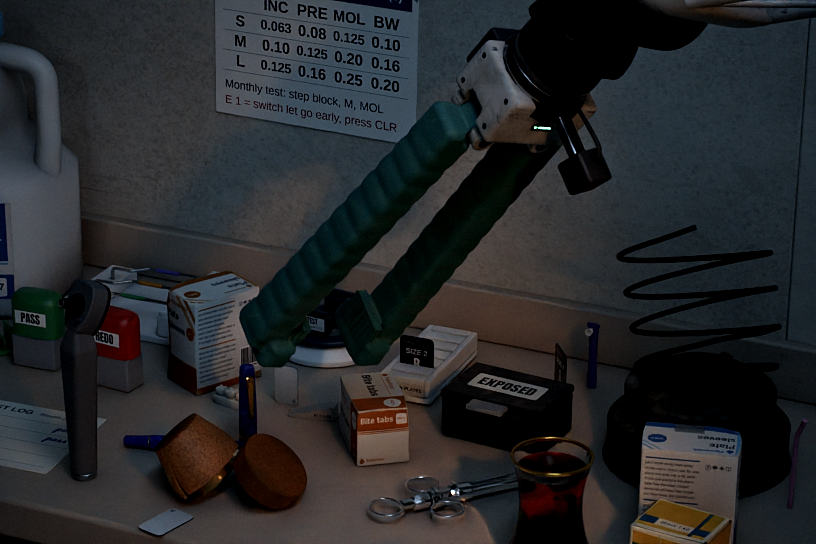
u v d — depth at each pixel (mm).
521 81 1640
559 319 2131
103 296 1866
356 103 2158
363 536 1838
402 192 1700
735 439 1806
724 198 2042
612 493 1906
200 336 2044
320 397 2062
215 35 2195
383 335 1877
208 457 1863
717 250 2061
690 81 2018
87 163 2306
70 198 2237
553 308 2129
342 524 1855
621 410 1951
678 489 1797
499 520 1863
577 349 2133
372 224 1724
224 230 2266
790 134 1998
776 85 1988
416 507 1867
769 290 1912
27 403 2046
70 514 1869
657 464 1793
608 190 2085
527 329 2148
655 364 1950
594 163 1637
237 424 2013
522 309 2143
